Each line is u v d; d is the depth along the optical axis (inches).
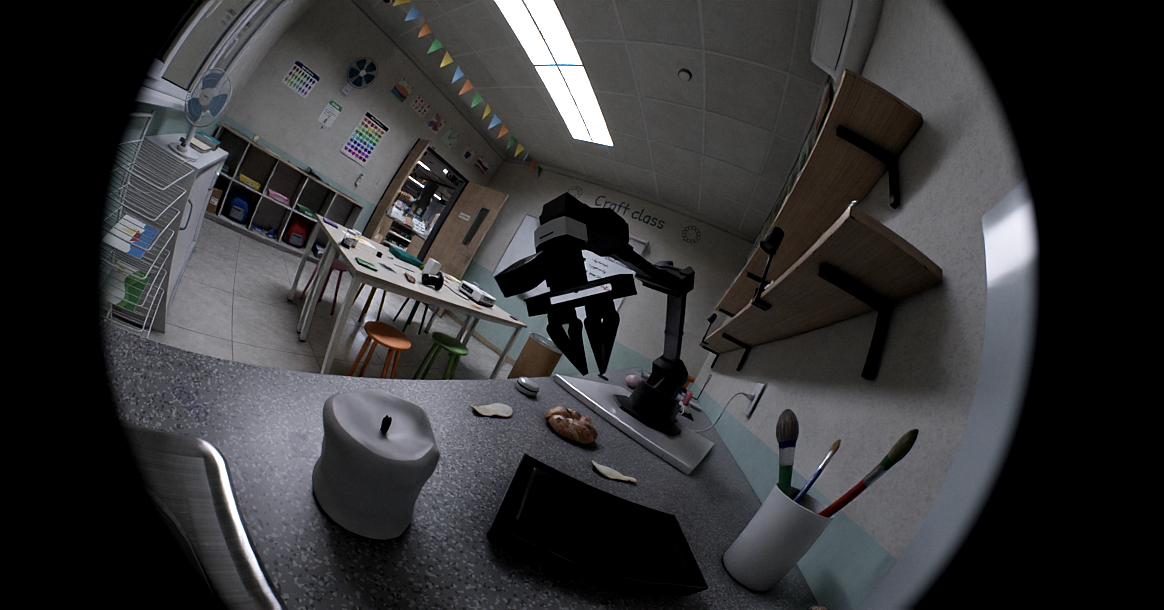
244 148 58.33
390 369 74.15
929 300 7.27
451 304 70.64
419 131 135.05
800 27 30.98
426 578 3.68
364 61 82.98
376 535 3.83
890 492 4.87
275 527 2.21
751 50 45.77
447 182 397.31
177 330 17.55
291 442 4.59
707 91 67.74
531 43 79.73
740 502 15.17
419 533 4.93
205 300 29.88
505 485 9.01
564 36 71.38
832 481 9.89
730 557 7.44
